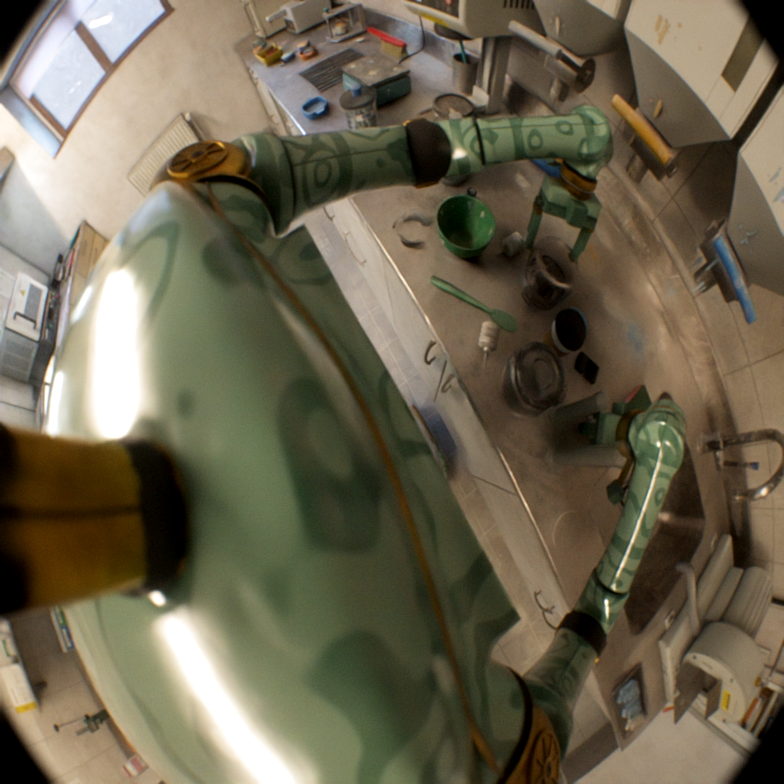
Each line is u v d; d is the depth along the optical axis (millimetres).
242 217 157
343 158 250
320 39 892
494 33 326
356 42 830
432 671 58
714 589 271
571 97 431
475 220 539
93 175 980
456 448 1362
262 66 909
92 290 73
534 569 752
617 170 442
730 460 328
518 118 287
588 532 433
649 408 268
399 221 593
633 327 486
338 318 161
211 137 1651
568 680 164
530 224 426
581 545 430
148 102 984
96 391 61
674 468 215
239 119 1698
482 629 122
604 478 619
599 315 503
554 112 507
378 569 58
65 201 855
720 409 353
